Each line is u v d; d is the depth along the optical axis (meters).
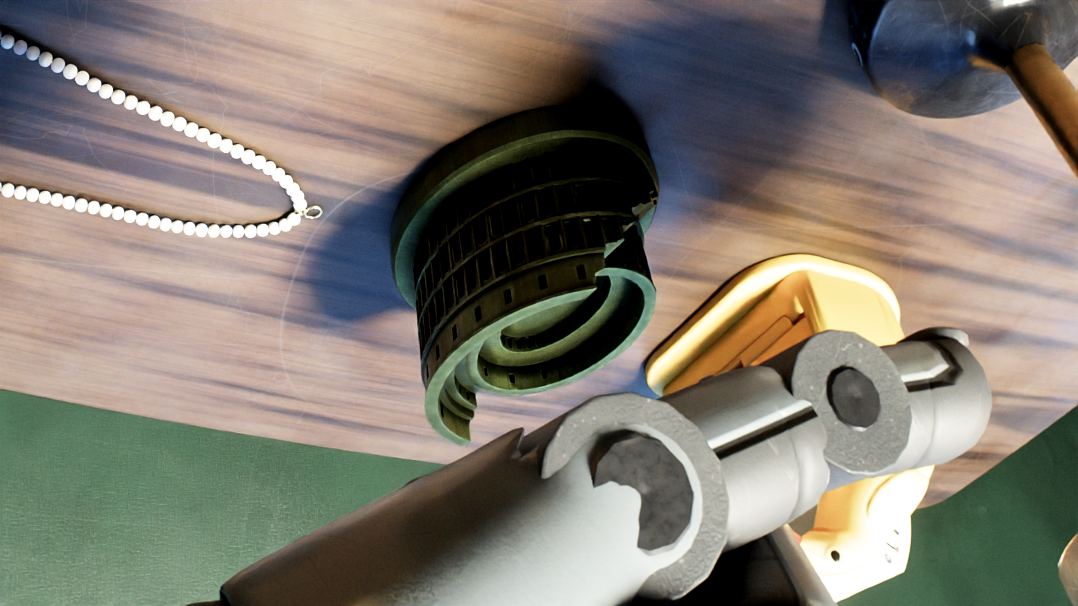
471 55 0.304
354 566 0.091
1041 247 0.367
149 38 0.301
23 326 0.397
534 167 0.312
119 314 0.390
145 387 0.425
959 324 0.400
